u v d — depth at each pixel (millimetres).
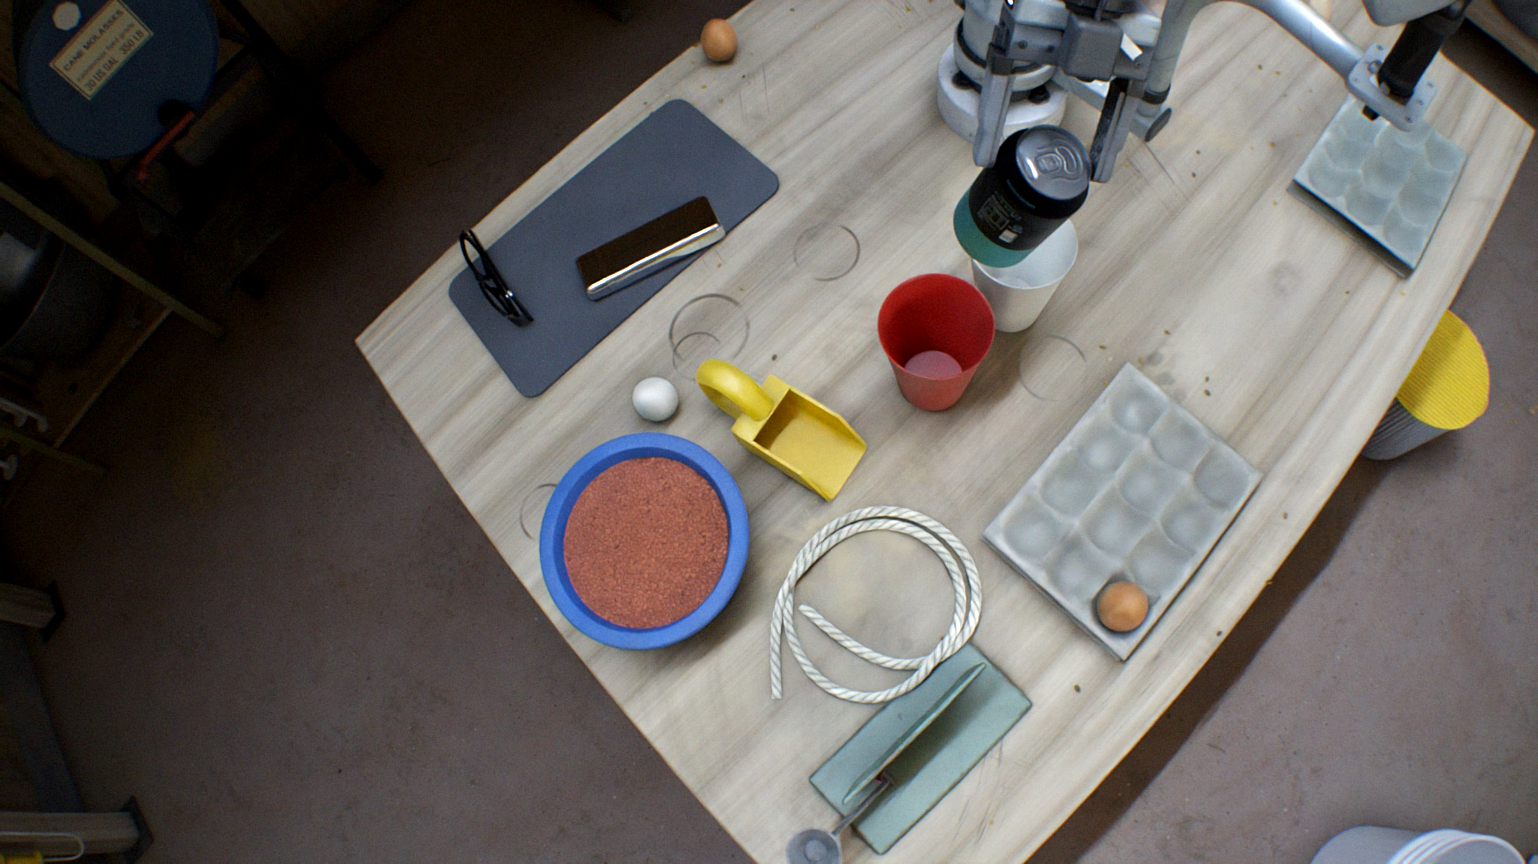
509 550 753
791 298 798
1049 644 651
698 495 674
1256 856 1224
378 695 1580
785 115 880
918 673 636
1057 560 663
